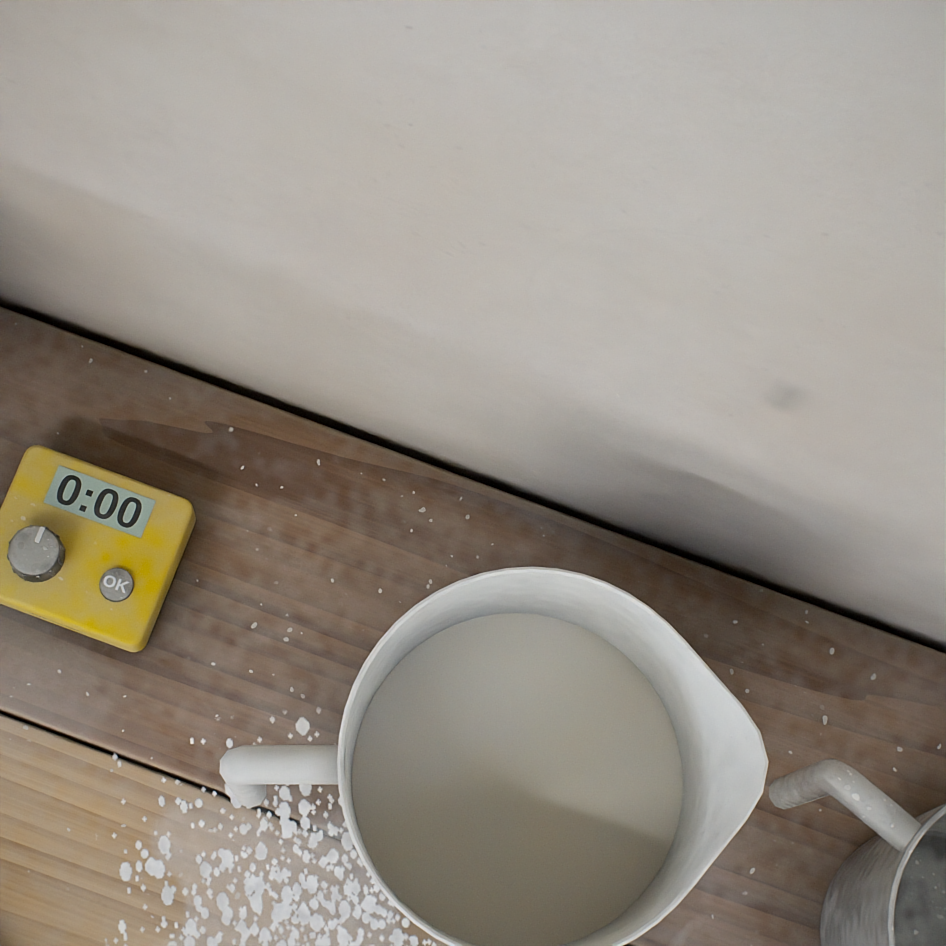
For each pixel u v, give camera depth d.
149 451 0.895
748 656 0.890
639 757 0.765
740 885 0.866
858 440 0.688
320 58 0.549
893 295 0.563
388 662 0.745
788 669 0.890
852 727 0.886
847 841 0.874
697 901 0.863
